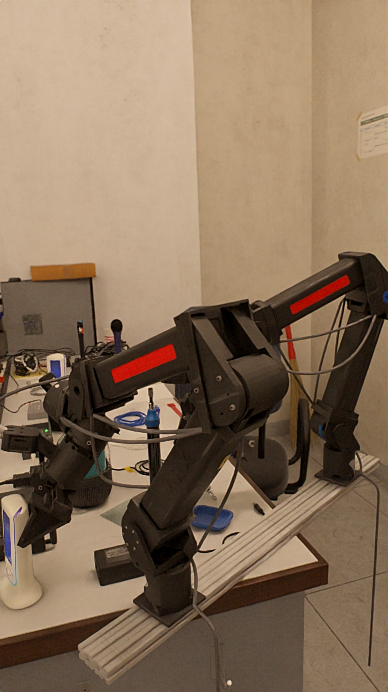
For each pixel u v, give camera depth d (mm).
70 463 689
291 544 819
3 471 1122
